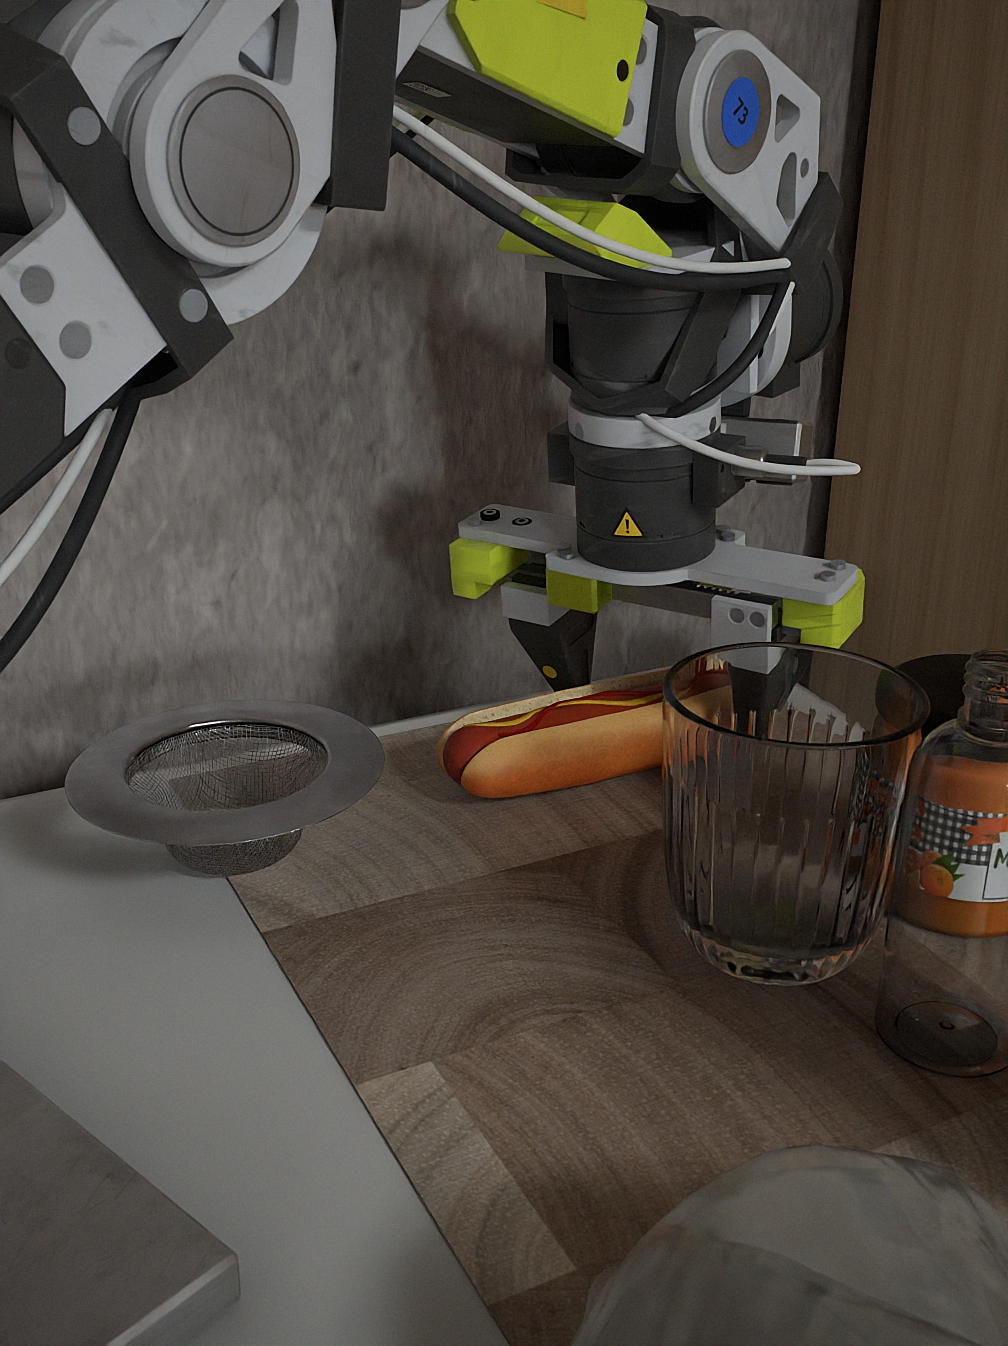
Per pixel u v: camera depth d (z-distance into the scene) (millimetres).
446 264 629
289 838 496
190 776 523
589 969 444
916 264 669
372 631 679
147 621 624
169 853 512
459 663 709
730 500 751
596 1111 382
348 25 324
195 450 607
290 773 523
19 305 298
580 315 485
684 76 426
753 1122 379
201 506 617
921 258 666
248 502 626
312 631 664
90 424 362
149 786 561
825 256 535
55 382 305
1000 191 617
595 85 401
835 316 542
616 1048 407
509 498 688
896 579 720
